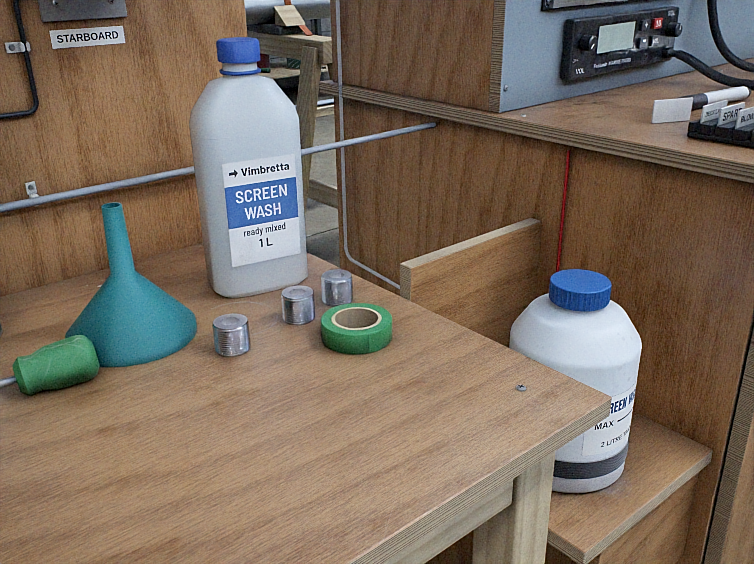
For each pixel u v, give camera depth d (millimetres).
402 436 518
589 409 545
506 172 941
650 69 1113
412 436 518
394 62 1043
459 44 943
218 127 656
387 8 1024
